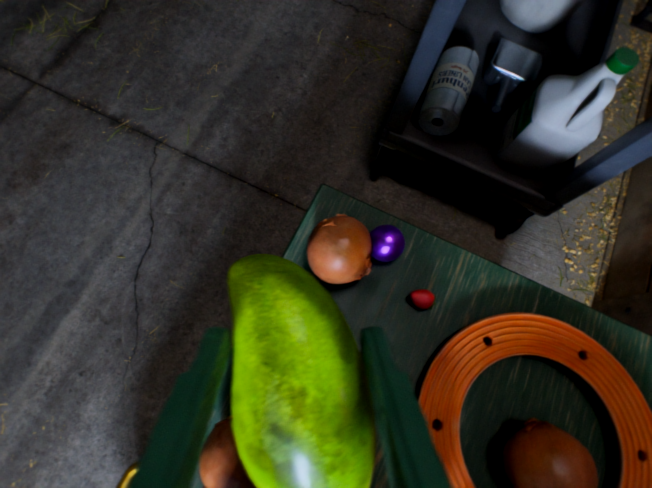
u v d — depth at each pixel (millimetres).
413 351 390
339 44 1217
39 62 1135
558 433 318
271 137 1095
